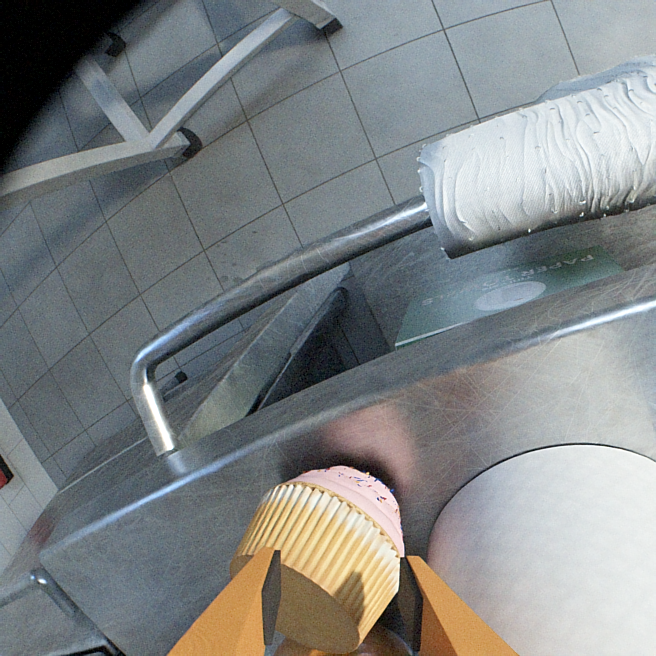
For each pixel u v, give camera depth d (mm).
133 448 598
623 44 787
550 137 201
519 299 681
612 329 189
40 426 1051
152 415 245
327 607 170
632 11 744
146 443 585
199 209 862
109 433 1108
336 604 167
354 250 224
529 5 728
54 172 394
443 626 108
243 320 1020
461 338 207
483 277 805
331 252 222
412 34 739
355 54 745
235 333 1033
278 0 454
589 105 206
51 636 309
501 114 857
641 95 203
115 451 641
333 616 173
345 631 177
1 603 308
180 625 254
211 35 647
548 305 206
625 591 154
